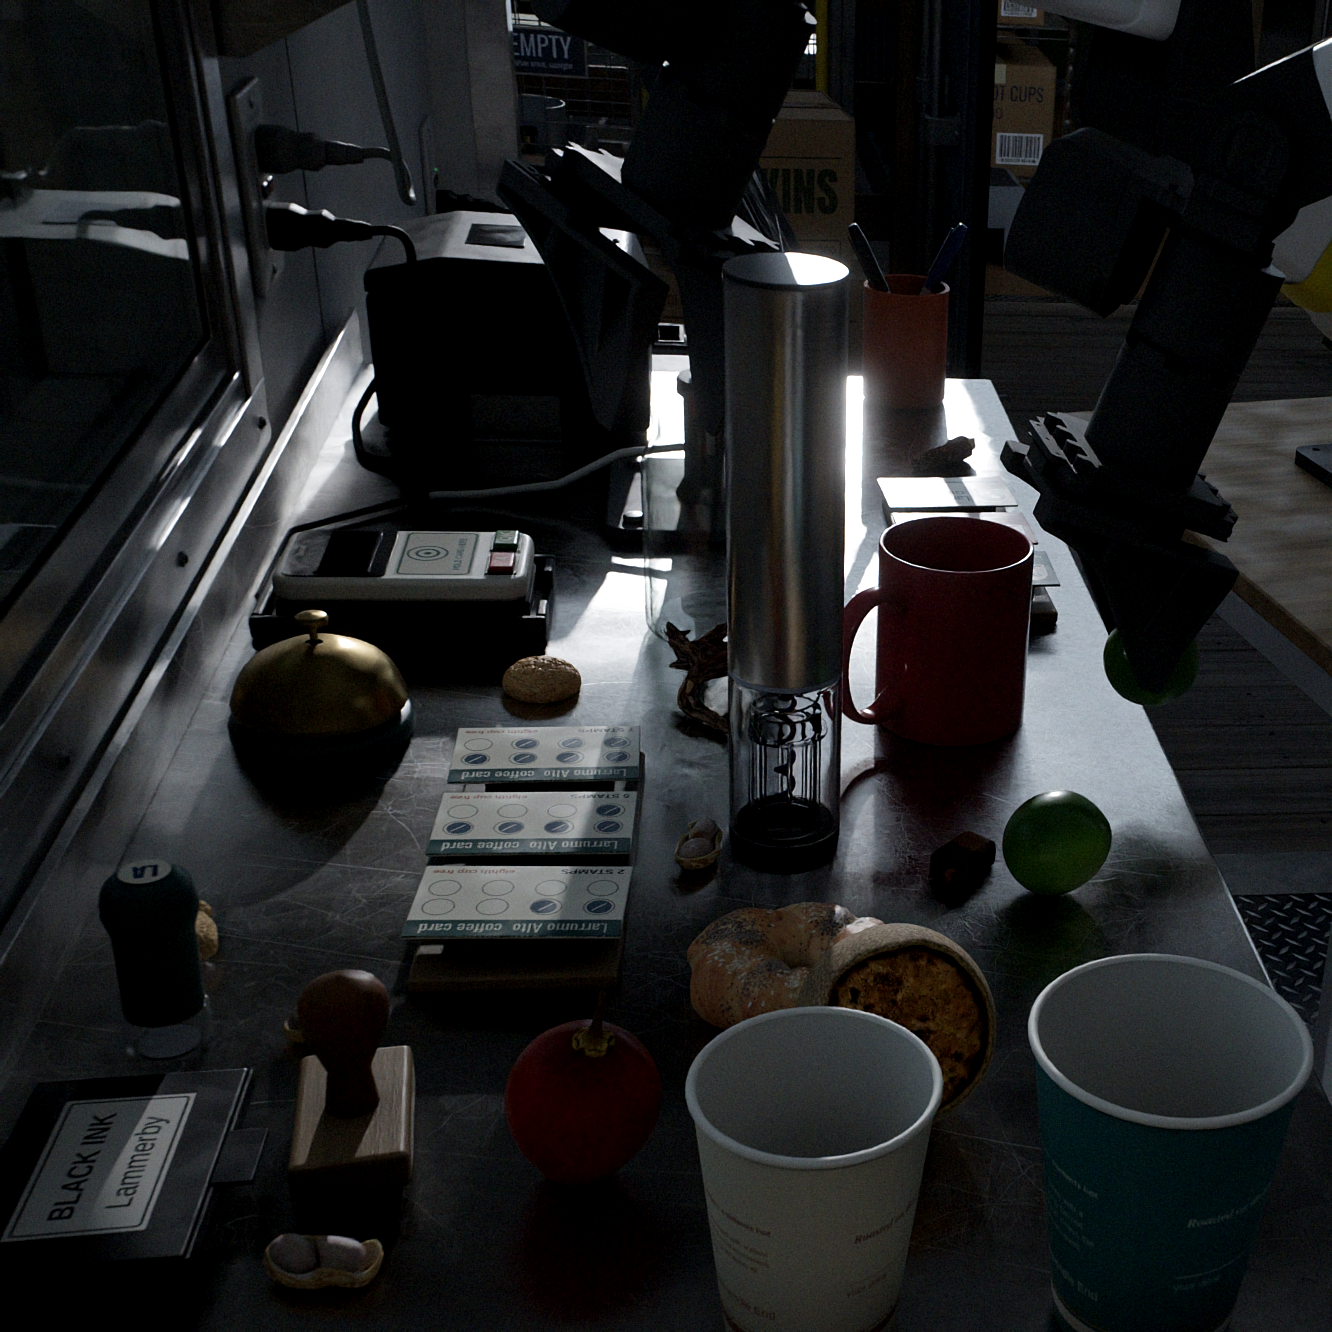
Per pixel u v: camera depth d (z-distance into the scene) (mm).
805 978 774
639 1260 671
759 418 816
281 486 1219
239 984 800
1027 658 1128
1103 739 1042
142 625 944
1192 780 2998
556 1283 660
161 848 887
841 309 811
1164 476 914
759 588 850
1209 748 3097
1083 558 983
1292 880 2744
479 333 1373
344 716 952
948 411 1531
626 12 880
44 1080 742
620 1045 682
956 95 4421
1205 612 936
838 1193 589
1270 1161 608
